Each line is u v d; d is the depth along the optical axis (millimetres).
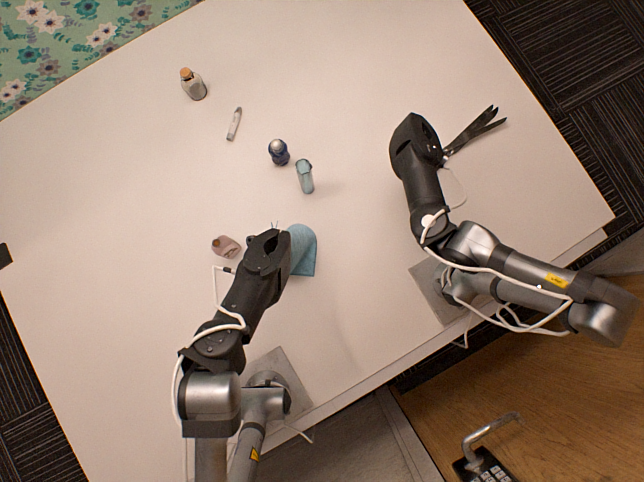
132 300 1035
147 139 1097
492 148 1071
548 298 652
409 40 1123
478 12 2029
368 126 1088
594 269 1654
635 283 1270
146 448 979
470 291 859
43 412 1786
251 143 1088
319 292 1027
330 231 1049
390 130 1085
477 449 837
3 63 961
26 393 1800
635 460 575
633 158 1898
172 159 1087
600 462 619
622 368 850
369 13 1138
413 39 1123
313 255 1039
